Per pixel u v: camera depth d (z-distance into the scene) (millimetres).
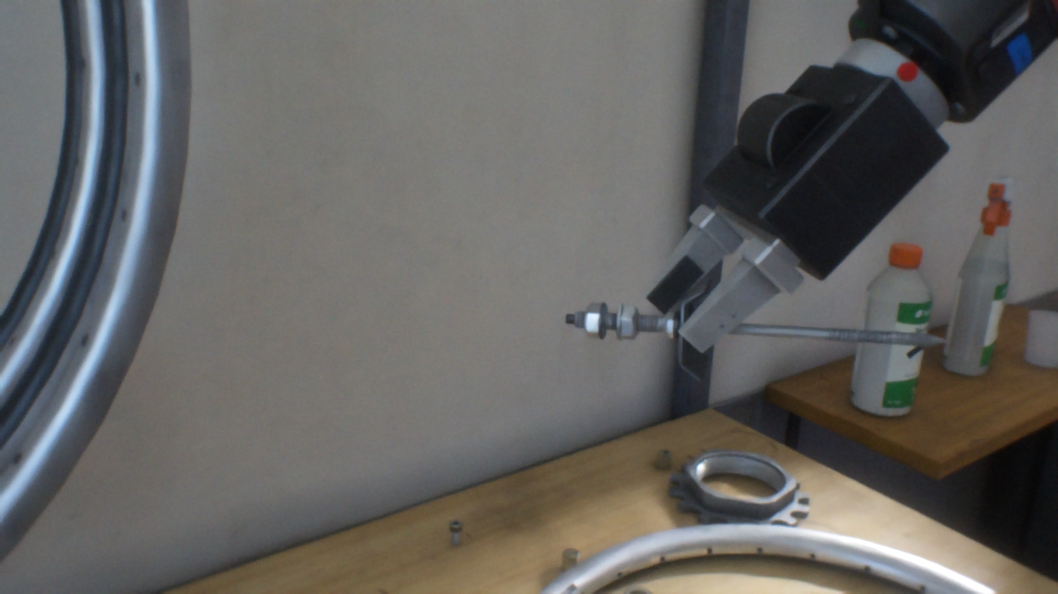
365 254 742
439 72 736
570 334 906
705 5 890
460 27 735
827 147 409
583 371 932
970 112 432
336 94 688
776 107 431
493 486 837
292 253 704
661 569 723
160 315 656
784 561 739
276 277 701
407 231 760
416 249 770
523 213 828
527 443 913
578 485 844
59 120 582
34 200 586
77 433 388
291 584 691
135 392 661
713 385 1068
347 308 746
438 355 815
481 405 862
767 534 737
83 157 469
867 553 717
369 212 733
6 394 474
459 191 779
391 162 733
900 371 1022
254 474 738
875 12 420
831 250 427
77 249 474
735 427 969
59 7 564
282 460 750
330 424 768
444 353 819
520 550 742
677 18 873
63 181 510
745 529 742
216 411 703
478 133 774
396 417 807
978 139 1271
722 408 1085
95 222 430
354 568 712
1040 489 1561
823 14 999
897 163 419
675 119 909
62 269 475
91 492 662
